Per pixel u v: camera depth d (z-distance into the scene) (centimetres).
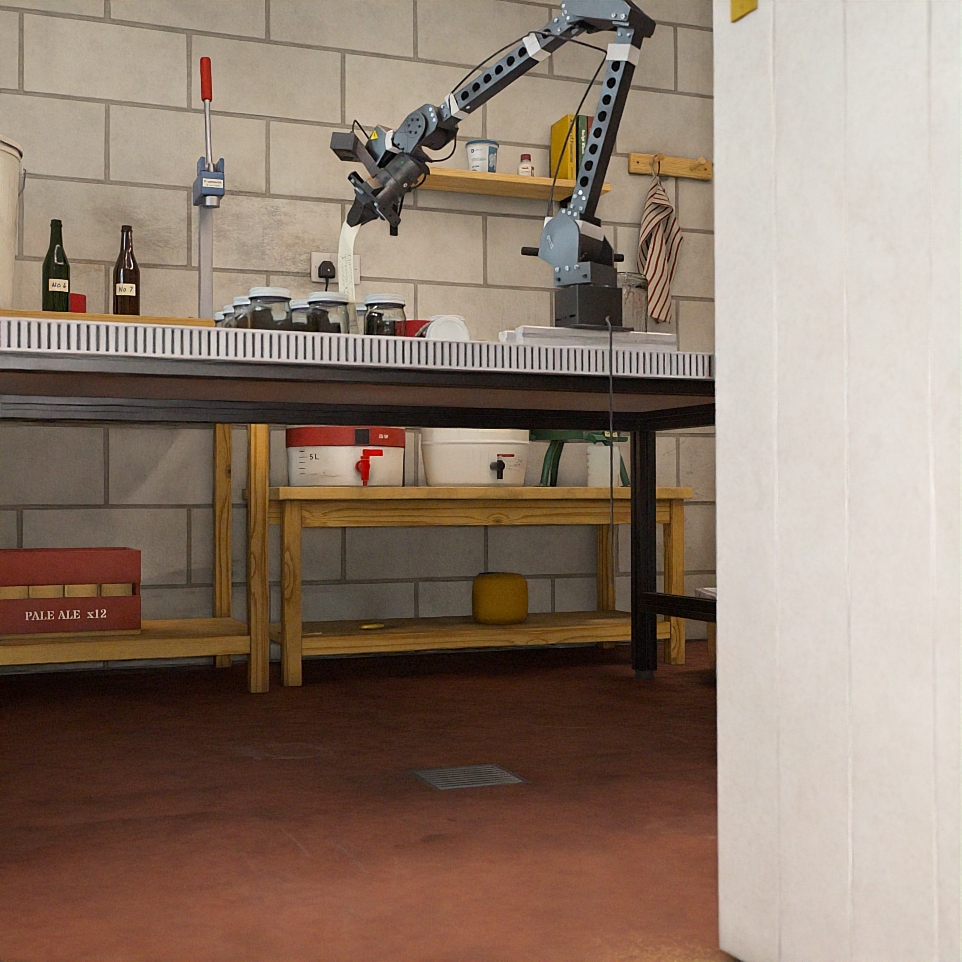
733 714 129.1
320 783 212.6
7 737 254.7
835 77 114.9
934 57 103.5
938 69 103.1
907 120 106.3
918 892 104.8
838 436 114.3
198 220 366.8
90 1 357.1
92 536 354.9
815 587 117.2
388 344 190.4
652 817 189.3
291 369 188.3
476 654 388.4
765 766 124.1
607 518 356.3
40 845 174.9
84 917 144.7
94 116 357.0
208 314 333.6
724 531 130.7
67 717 278.0
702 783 211.8
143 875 160.8
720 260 131.6
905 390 106.4
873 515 110.0
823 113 116.4
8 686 324.6
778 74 122.6
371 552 383.5
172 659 362.2
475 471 342.4
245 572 369.9
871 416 110.3
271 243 374.2
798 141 119.8
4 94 348.7
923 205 104.6
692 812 192.2
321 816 190.5
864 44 111.3
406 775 218.6
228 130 370.3
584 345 208.0
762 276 124.9
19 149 303.0
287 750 240.7
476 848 172.8
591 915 144.9
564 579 406.0
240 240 371.0
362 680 333.4
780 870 121.9
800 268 119.4
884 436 108.8
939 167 102.9
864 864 110.9
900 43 107.2
